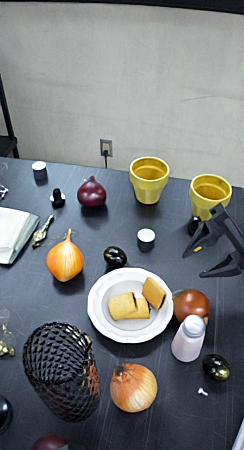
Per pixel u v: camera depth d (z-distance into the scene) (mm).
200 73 1444
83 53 1473
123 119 1697
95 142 1835
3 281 738
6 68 1589
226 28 1279
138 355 631
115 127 1741
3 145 1765
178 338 587
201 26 1294
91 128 1773
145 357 628
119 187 955
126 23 1342
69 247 711
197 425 544
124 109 1654
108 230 845
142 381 513
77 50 1467
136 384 508
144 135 1745
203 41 1338
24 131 1863
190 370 611
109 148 1841
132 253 798
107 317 671
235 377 601
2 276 747
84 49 1458
